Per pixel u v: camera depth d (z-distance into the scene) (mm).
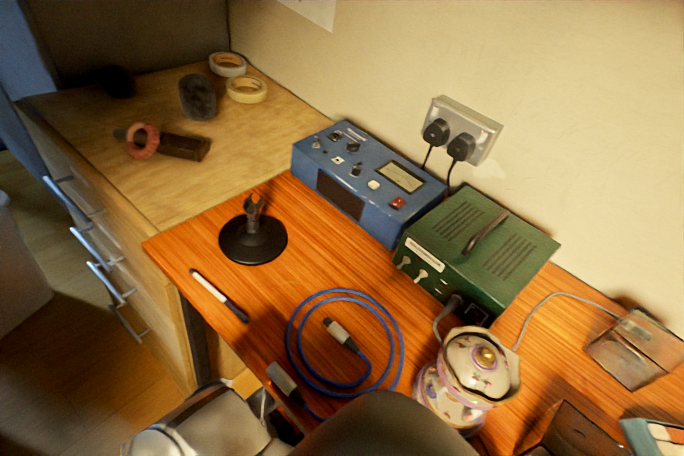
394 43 868
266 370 574
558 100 707
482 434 577
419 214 775
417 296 719
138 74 1091
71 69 980
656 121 640
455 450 172
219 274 687
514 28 704
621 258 762
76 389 1374
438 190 804
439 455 165
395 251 786
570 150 730
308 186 868
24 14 876
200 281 664
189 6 1090
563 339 708
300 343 616
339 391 583
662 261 723
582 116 695
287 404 560
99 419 1324
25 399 1343
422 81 861
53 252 1707
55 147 870
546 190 790
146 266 856
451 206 755
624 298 794
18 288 1413
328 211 835
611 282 795
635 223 720
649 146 658
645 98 636
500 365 470
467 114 794
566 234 806
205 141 874
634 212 713
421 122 909
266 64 1191
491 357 455
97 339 1488
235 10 1177
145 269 876
